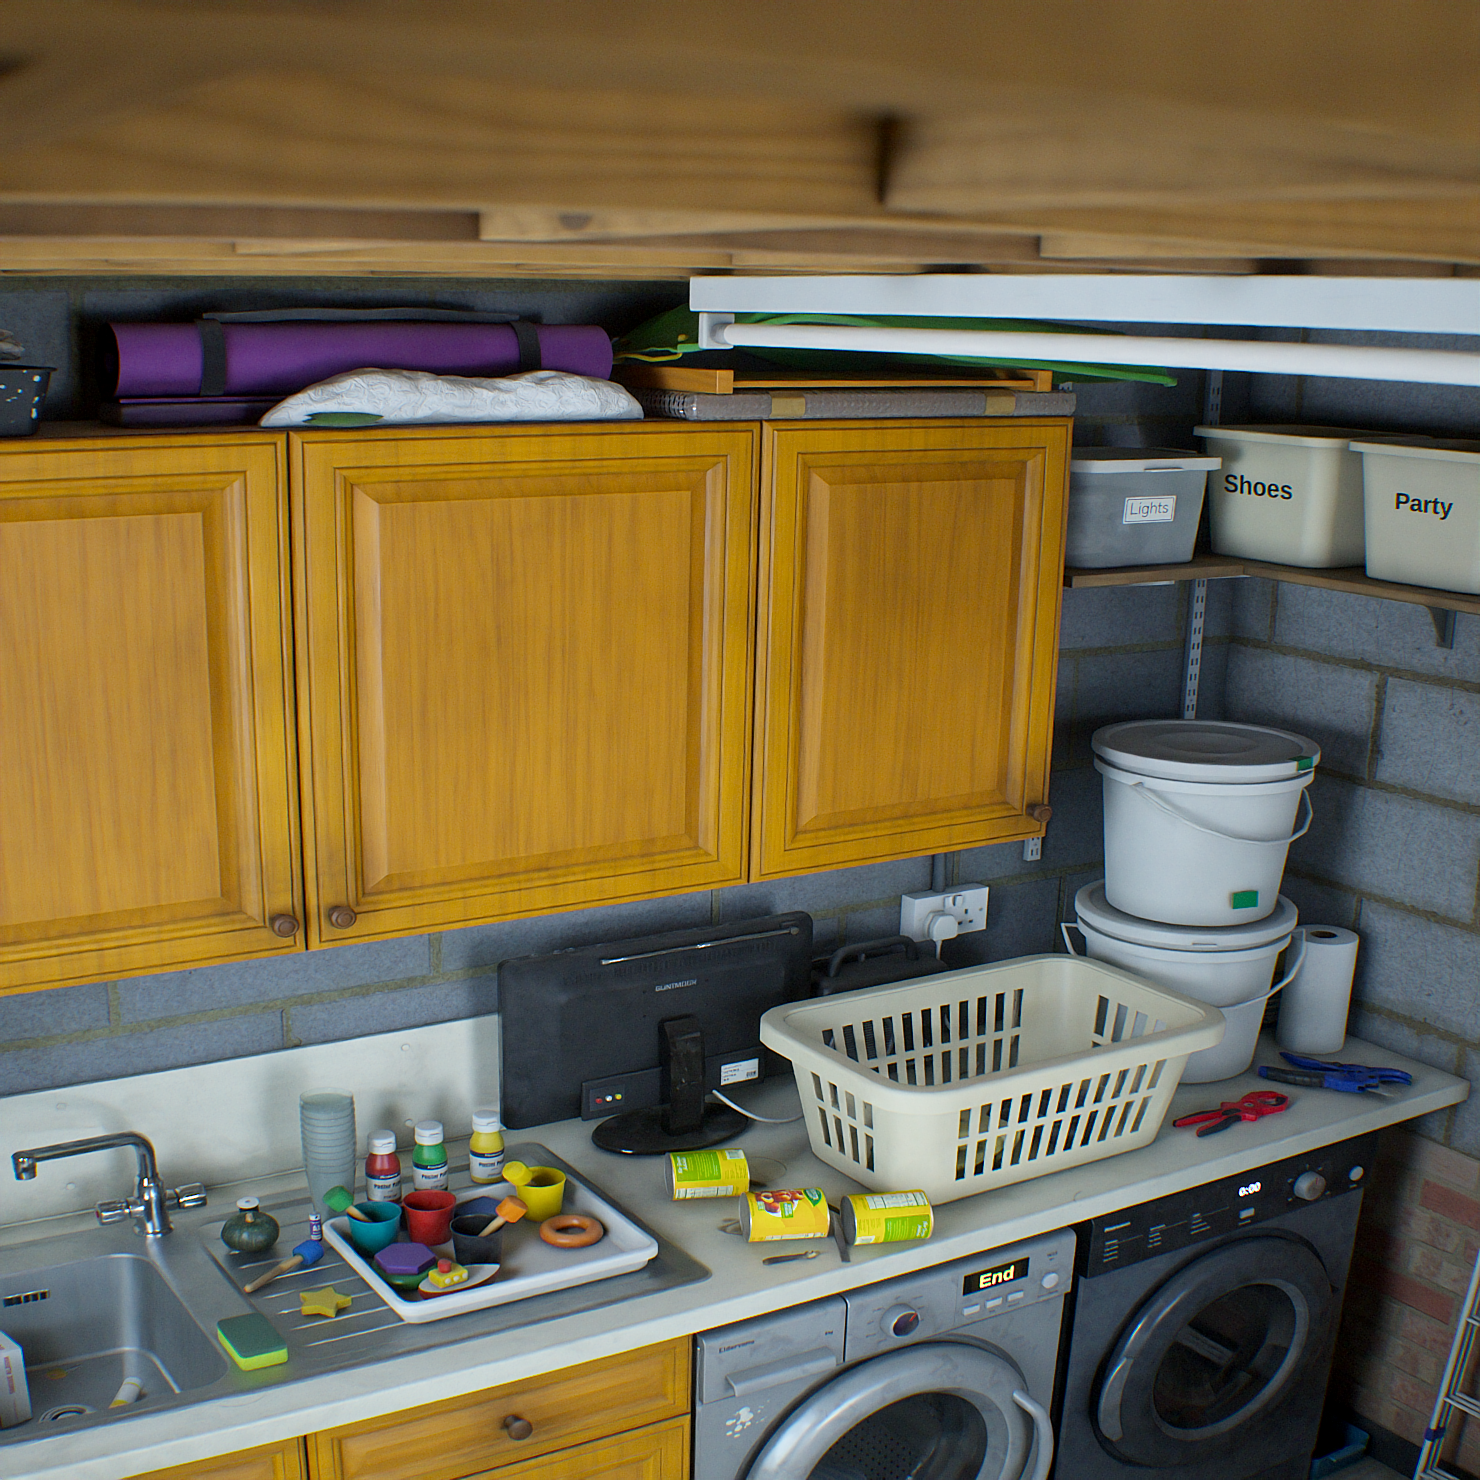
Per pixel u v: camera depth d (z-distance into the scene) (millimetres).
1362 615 3145
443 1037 2771
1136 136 649
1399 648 3090
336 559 2186
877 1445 2926
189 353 2174
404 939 2714
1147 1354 2815
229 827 2207
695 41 277
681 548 2414
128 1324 2446
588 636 2378
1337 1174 2988
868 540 2556
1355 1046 3219
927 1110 2491
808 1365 2445
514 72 299
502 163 688
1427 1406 3197
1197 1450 2947
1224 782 2896
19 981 2113
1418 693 3069
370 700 2257
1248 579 3346
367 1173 2597
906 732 2668
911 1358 2540
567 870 2449
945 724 2699
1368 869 3200
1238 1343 3188
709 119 725
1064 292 1602
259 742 2192
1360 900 3222
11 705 2039
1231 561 2986
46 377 1996
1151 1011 2880
